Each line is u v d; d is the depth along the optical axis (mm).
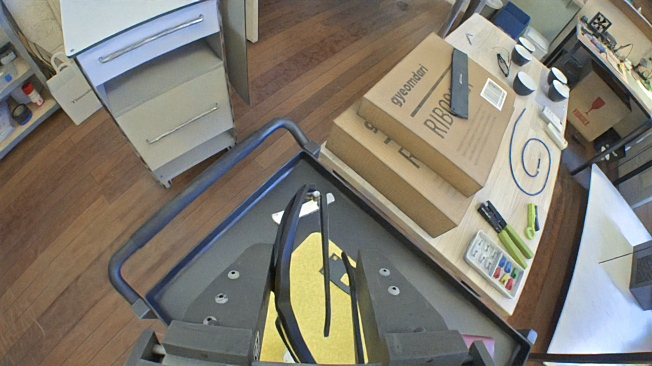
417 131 513
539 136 829
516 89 887
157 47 673
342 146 596
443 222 531
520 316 1283
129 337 952
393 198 596
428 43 658
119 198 1203
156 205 1229
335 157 638
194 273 435
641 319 1139
